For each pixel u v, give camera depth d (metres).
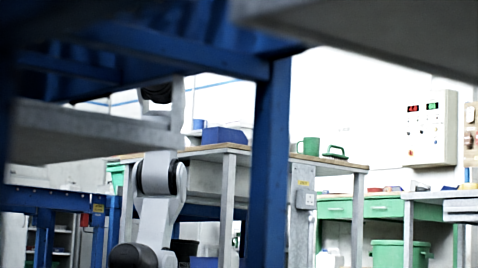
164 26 1.815
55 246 9.628
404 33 0.865
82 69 1.850
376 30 0.859
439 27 0.839
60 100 2.111
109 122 1.657
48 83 2.162
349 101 7.647
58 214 9.671
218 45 1.669
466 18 0.806
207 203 4.720
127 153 1.871
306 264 3.989
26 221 9.044
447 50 0.920
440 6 0.775
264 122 1.597
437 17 0.808
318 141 4.132
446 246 6.690
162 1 0.497
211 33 1.691
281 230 1.580
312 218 3.936
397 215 6.299
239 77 1.577
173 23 1.792
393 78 7.306
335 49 0.926
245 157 3.908
